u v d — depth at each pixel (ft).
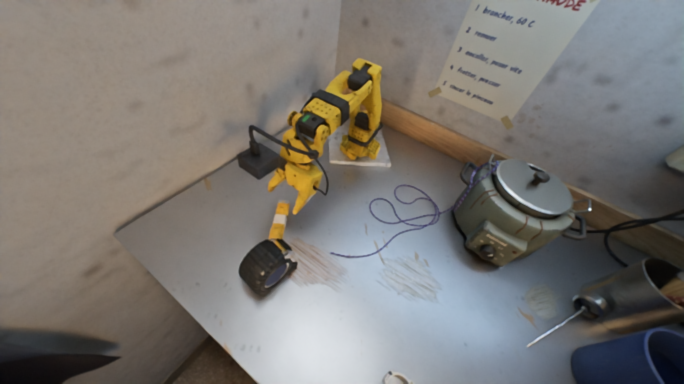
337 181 1.931
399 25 1.973
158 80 1.288
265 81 1.883
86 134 1.155
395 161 2.180
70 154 1.144
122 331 1.978
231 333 1.189
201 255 1.414
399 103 2.371
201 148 1.718
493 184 1.536
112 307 1.779
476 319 1.385
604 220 1.892
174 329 2.568
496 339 1.330
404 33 1.986
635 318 1.316
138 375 2.457
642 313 1.281
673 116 1.426
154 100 1.320
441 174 2.148
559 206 1.385
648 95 1.434
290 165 1.283
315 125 1.158
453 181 2.110
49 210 1.185
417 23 1.893
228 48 1.511
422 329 1.314
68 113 1.067
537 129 1.851
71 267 1.404
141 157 1.415
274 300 1.311
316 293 1.362
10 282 1.201
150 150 1.437
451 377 1.190
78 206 1.278
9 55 0.864
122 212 1.487
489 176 1.574
